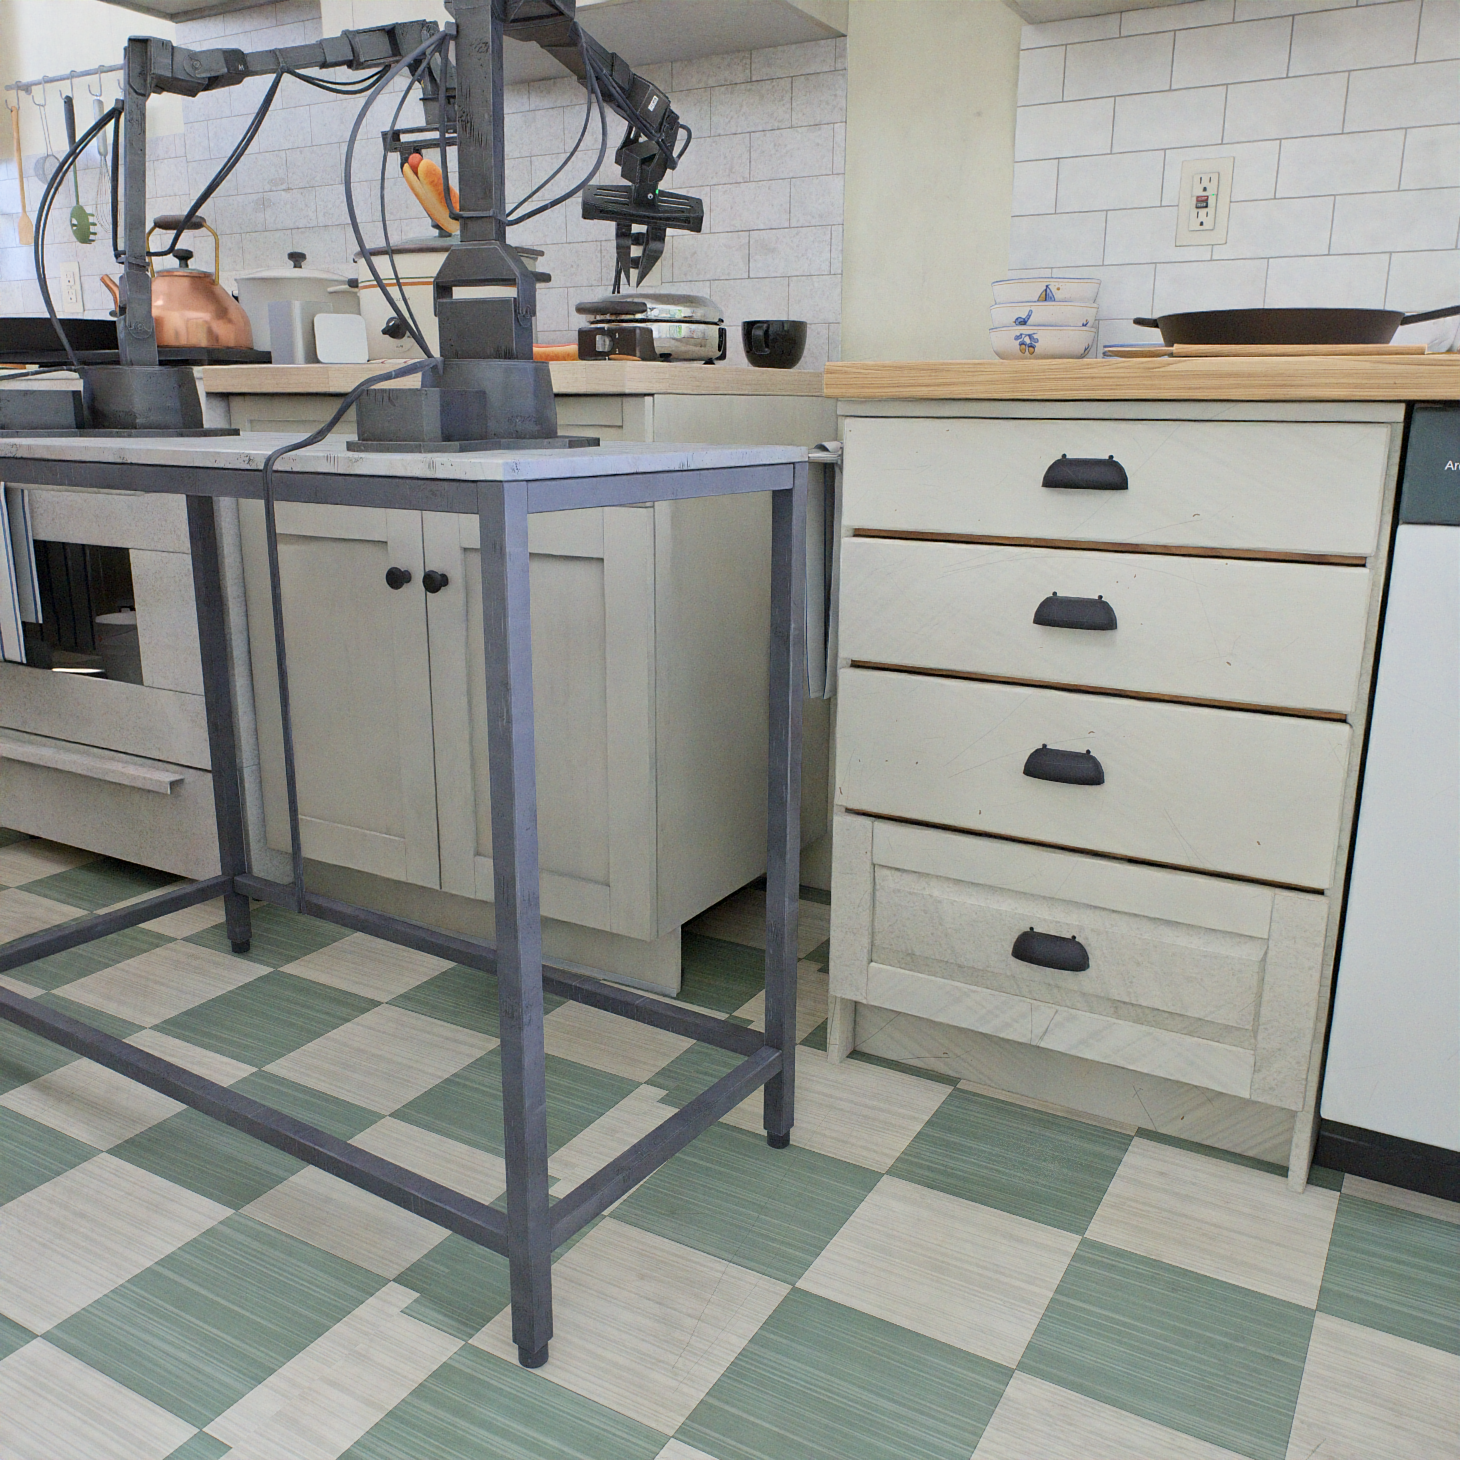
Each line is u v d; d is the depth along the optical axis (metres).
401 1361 1.209
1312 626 1.323
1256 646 1.354
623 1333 1.247
